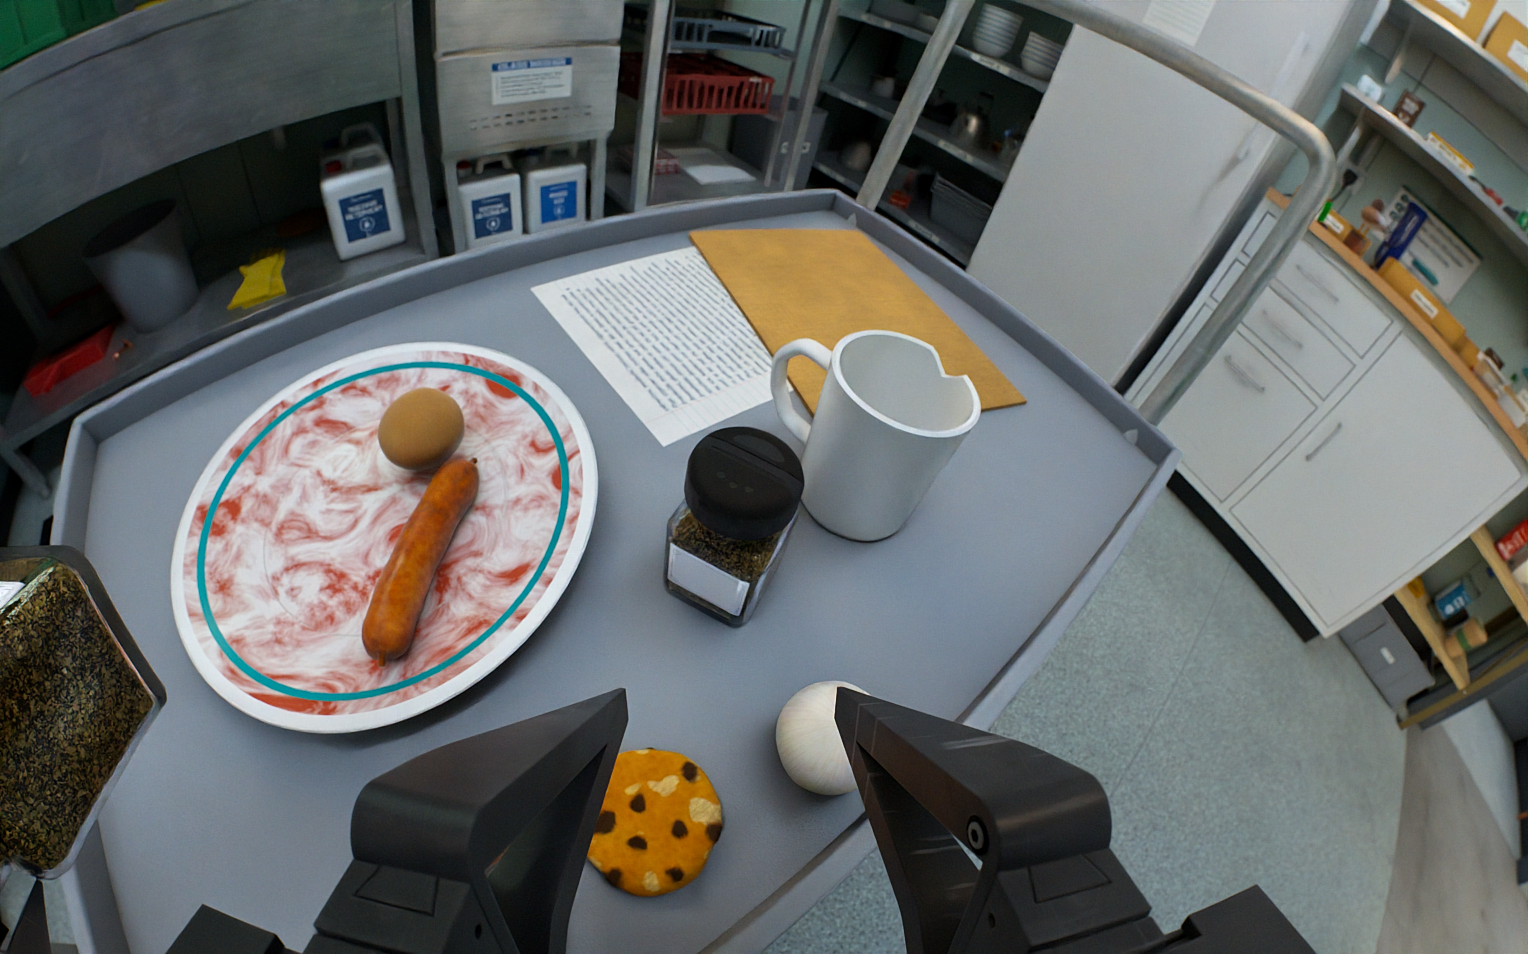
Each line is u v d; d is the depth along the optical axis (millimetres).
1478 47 399
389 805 58
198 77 484
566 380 353
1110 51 979
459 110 952
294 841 160
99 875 104
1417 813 933
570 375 357
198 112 527
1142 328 1274
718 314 433
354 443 280
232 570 209
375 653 198
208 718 173
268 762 174
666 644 261
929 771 84
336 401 286
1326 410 1008
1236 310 361
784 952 647
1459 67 522
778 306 451
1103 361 1408
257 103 603
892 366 310
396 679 203
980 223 1822
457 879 56
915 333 473
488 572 254
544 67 997
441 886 55
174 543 212
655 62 1103
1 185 281
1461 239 760
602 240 462
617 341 387
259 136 940
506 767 76
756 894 200
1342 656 1268
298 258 1031
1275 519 1218
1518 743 1207
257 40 520
